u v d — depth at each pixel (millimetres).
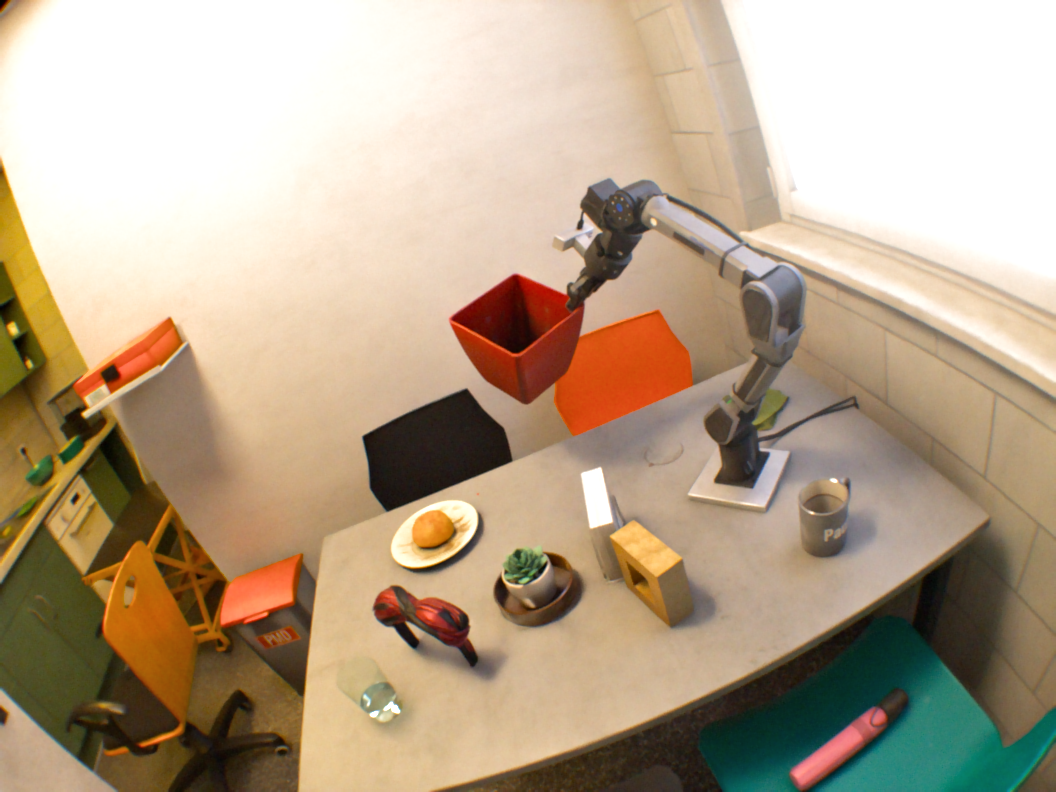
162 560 2012
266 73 1286
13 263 2377
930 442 948
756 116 1248
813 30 882
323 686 933
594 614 898
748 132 1264
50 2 951
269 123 1352
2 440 2364
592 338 1695
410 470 1694
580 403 1743
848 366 1181
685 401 1321
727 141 1267
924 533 754
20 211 1229
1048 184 524
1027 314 664
